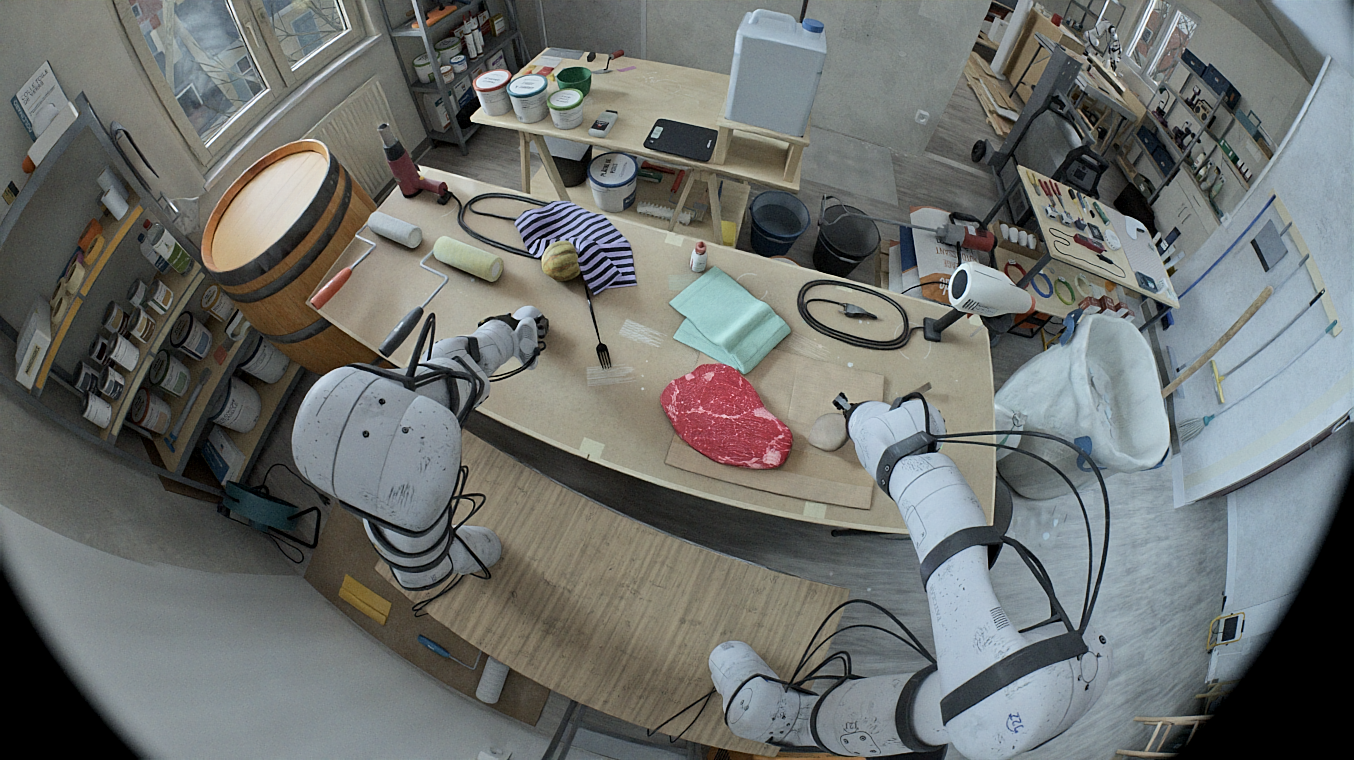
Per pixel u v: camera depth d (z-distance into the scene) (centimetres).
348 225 105.4
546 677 46.5
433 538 25.1
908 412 37.1
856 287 94.4
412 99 222.9
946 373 78.4
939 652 13.6
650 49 275.4
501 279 94.6
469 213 108.0
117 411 46.0
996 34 391.9
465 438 78.8
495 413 73.9
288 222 90.3
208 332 103.6
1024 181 129.2
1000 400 133.2
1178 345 117.6
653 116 140.9
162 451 68.0
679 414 73.5
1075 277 136.9
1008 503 96.3
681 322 88.6
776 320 86.2
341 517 108.9
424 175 118.2
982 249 138.1
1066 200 122.5
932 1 180.3
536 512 69.8
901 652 80.7
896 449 32.9
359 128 179.3
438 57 209.2
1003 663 8.6
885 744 11.9
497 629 52.3
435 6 186.2
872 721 14.4
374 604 88.5
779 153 129.6
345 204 104.8
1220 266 89.6
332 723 27.8
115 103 53.9
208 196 107.7
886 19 200.7
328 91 161.0
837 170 243.5
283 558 89.0
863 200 226.5
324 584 88.0
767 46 91.7
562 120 132.0
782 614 55.9
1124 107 189.1
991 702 7.0
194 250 83.3
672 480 67.1
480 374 50.5
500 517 68.4
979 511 21.9
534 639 51.9
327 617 73.5
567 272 89.1
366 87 175.4
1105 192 250.6
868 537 114.5
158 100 76.4
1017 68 352.2
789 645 51.2
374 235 102.2
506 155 246.2
